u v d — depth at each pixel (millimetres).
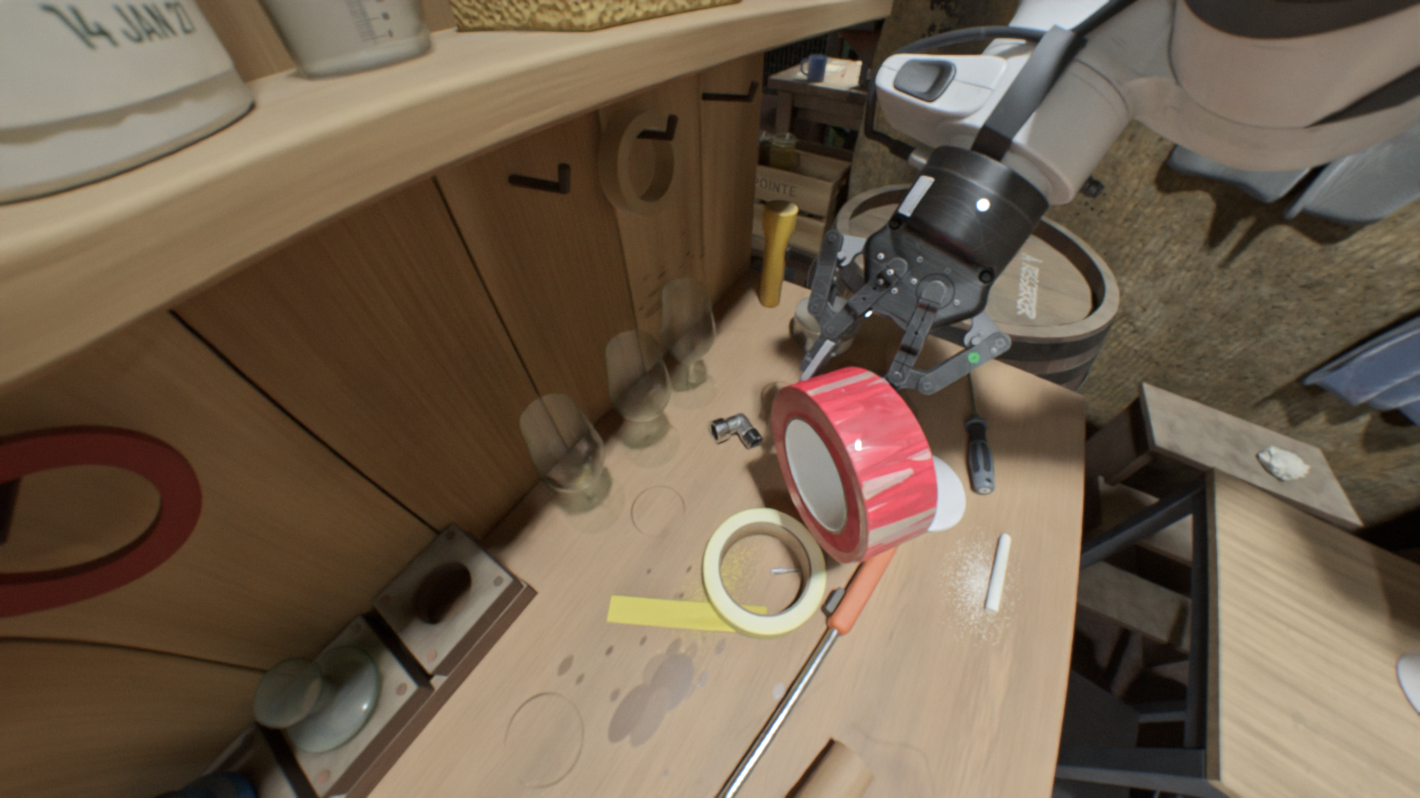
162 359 157
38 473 135
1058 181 197
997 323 633
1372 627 331
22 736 157
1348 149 137
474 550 336
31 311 58
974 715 296
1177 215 802
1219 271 813
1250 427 810
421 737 289
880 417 230
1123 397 1125
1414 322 601
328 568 267
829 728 296
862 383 250
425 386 283
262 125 90
